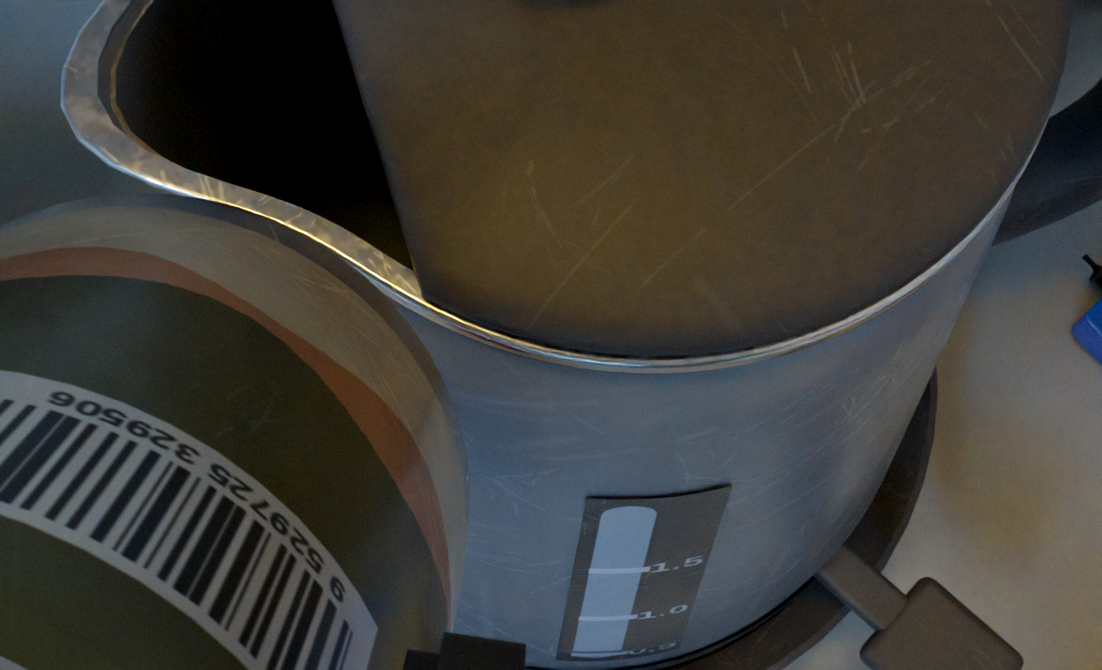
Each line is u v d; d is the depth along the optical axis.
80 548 0.096
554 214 0.202
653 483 0.249
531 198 0.203
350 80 0.366
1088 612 0.412
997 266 0.441
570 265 0.202
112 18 0.219
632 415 0.223
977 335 0.435
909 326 0.229
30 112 0.445
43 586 0.091
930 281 0.219
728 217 0.203
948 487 0.421
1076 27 0.465
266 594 0.106
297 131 0.354
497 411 0.229
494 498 0.263
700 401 0.220
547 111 0.205
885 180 0.206
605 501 0.254
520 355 0.209
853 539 0.398
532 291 0.202
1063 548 0.417
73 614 0.090
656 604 0.314
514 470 0.249
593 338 0.202
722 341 0.203
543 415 0.226
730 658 0.387
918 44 0.211
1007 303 0.438
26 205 0.436
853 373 0.231
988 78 0.212
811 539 0.322
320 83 0.348
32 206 0.436
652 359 0.206
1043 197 0.371
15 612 0.088
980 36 0.213
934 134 0.208
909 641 0.367
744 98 0.206
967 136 0.210
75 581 0.093
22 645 0.085
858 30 0.210
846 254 0.204
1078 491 0.422
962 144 0.209
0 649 0.084
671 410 0.222
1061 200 0.371
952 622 0.369
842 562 0.373
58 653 0.086
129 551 0.098
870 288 0.205
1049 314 0.437
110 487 0.104
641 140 0.204
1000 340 0.434
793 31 0.209
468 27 0.210
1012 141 0.211
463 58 0.208
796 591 0.393
